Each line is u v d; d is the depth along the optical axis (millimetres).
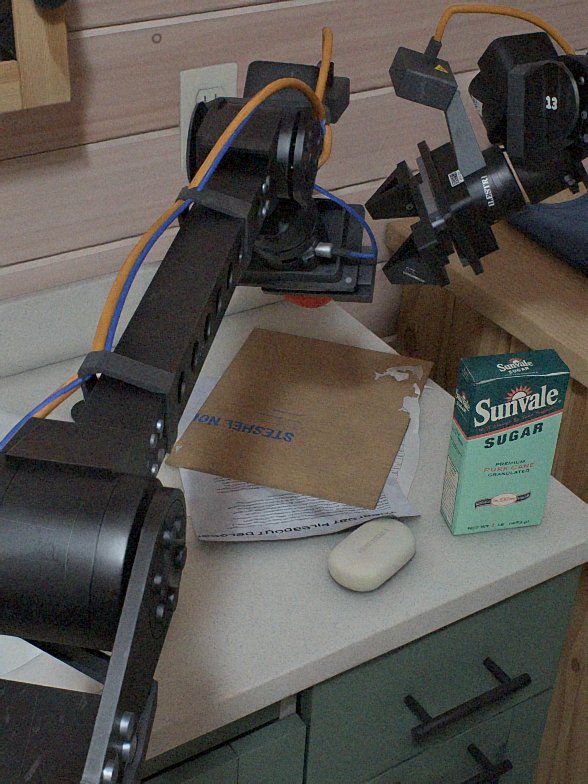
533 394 1060
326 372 1351
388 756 1173
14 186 1237
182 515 468
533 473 1109
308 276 925
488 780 1216
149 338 568
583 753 1541
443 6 1416
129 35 1221
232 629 1024
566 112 853
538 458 1101
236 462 1209
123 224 1331
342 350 1393
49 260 1307
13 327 1300
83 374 533
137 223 1340
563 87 850
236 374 1342
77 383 535
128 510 440
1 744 407
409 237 943
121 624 421
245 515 1146
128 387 534
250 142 733
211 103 819
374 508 1157
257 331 1421
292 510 1154
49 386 1317
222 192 700
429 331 1581
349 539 1083
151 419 515
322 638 1019
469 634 1140
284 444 1237
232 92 1313
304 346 1397
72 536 435
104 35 1207
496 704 1237
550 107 867
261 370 1350
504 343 1453
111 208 1312
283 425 1264
